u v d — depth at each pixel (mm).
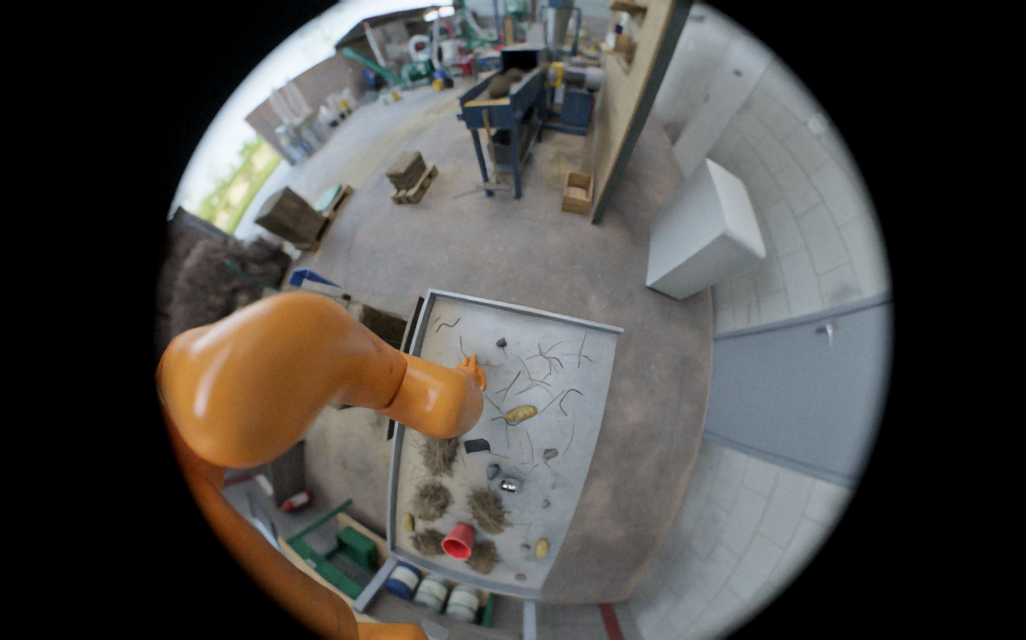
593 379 573
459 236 1620
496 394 575
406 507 489
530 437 544
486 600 753
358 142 2408
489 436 548
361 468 1209
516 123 938
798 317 547
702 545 620
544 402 565
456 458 534
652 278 1356
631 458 1189
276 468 826
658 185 1729
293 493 926
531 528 471
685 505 993
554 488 500
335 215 1833
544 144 1907
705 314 1392
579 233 1583
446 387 194
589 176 1509
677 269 1065
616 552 983
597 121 1736
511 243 1580
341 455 1230
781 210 598
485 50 1887
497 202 1691
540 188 1714
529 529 470
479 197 1717
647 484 1127
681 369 1309
